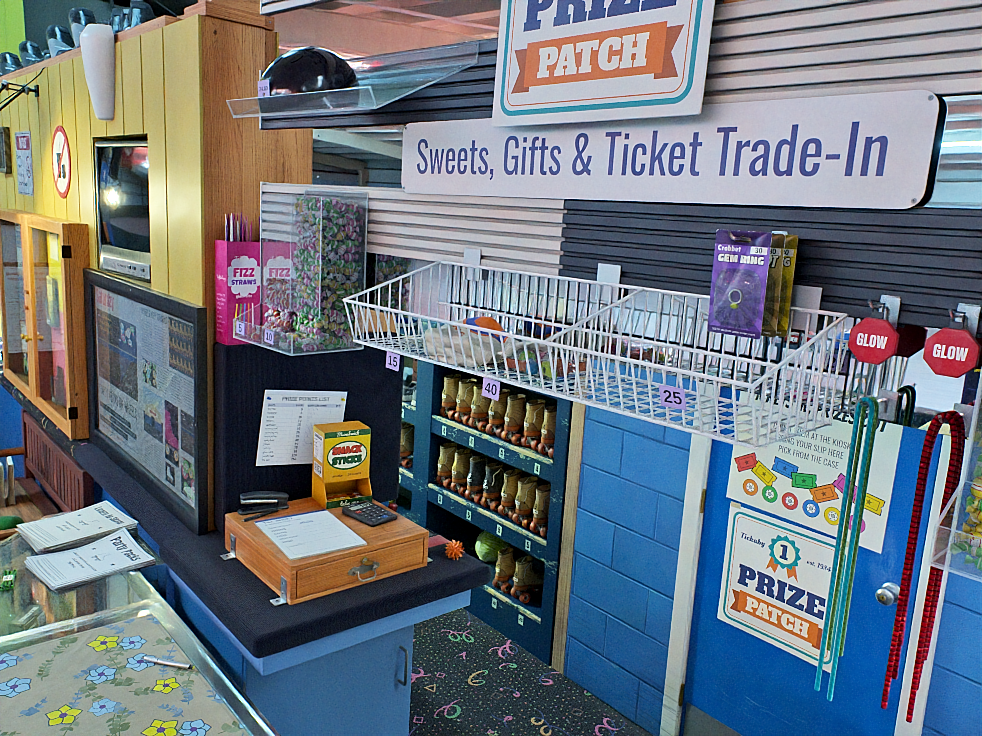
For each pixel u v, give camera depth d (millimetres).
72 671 1907
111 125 2908
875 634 2601
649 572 3290
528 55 1489
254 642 1934
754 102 1229
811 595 2756
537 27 1471
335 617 2061
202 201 2330
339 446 2465
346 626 2084
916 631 2485
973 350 1016
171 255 2555
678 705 3219
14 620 2312
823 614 2729
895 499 2518
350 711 2363
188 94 2330
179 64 2373
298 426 2551
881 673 2598
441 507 4544
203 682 1889
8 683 1852
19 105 3971
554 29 1443
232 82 2327
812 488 2721
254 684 2139
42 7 7956
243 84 2348
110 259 3016
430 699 3492
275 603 2089
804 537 2758
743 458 2914
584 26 1396
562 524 3673
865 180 1126
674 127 1330
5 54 5032
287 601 2097
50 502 4209
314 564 2110
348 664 2326
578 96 1412
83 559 2440
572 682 3682
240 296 2365
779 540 2831
